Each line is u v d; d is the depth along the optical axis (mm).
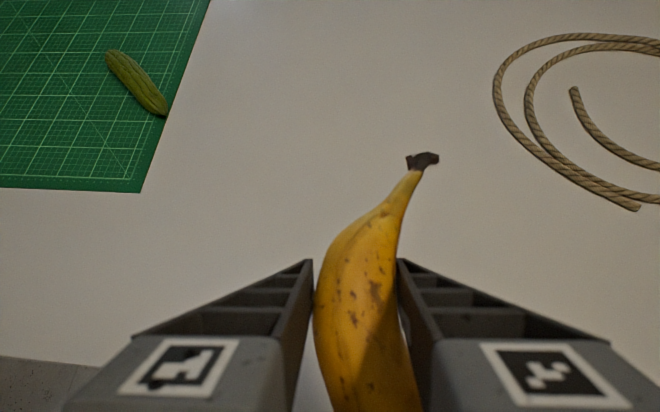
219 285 397
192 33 599
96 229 444
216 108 520
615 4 550
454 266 385
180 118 517
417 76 516
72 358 374
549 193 414
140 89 500
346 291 127
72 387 350
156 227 438
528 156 439
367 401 119
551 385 62
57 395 348
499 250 389
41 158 501
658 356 330
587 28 531
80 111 537
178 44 589
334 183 445
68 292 408
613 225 391
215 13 624
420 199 425
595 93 475
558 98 476
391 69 526
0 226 458
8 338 390
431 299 109
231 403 62
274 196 444
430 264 388
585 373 65
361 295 126
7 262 433
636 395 60
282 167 463
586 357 70
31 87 571
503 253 387
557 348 73
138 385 67
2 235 451
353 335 123
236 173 464
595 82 483
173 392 65
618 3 550
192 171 472
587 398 59
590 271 370
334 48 557
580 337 79
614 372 65
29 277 421
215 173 467
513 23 549
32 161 499
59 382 353
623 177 416
